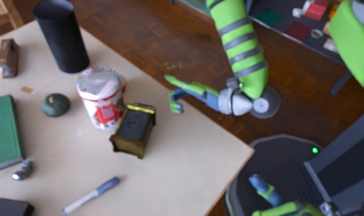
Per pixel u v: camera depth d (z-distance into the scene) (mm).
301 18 1981
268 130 1648
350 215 1103
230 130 1625
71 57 743
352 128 941
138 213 572
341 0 2049
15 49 820
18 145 614
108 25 2154
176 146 679
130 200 588
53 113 671
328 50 1773
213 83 1854
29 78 777
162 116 732
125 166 635
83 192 590
